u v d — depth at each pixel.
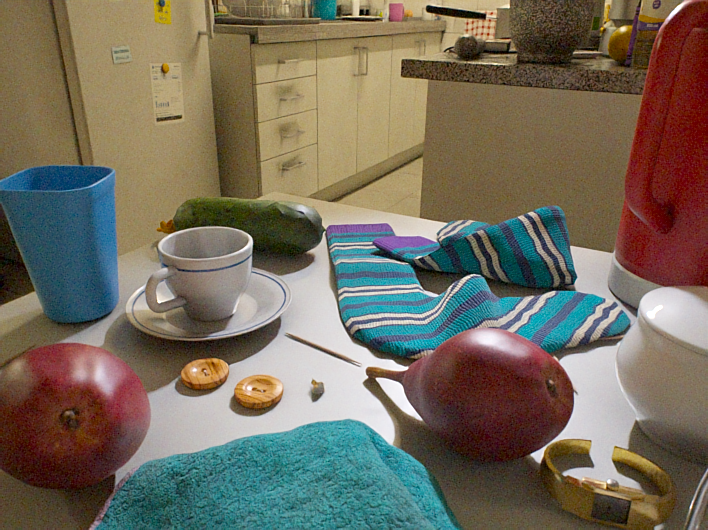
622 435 0.314
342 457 0.232
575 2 0.864
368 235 0.560
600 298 0.446
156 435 0.308
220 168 2.537
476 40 0.963
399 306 0.426
